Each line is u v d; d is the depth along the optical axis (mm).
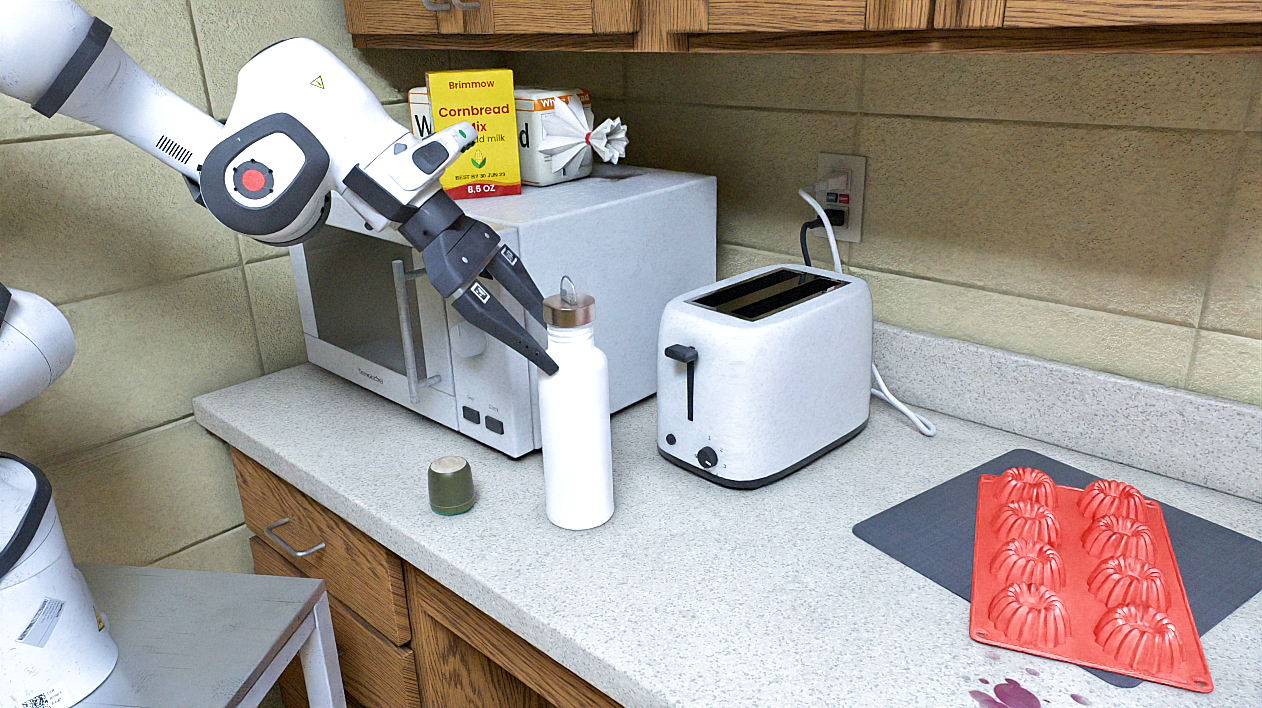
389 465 1065
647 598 810
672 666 727
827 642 749
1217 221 901
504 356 995
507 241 954
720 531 909
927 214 1105
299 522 1200
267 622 981
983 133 1031
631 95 1383
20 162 1081
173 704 871
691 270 1202
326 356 1306
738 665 726
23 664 845
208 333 1291
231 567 1403
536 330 1014
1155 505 923
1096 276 992
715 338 937
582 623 781
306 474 1064
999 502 938
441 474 938
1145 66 905
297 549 1234
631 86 1377
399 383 1179
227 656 932
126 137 838
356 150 784
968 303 1102
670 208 1139
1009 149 1017
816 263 1237
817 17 780
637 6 930
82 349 1176
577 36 1011
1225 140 878
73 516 1216
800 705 683
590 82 1435
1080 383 1018
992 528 888
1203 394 948
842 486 986
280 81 765
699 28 868
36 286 1122
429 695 1119
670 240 1154
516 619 819
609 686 744
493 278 967
